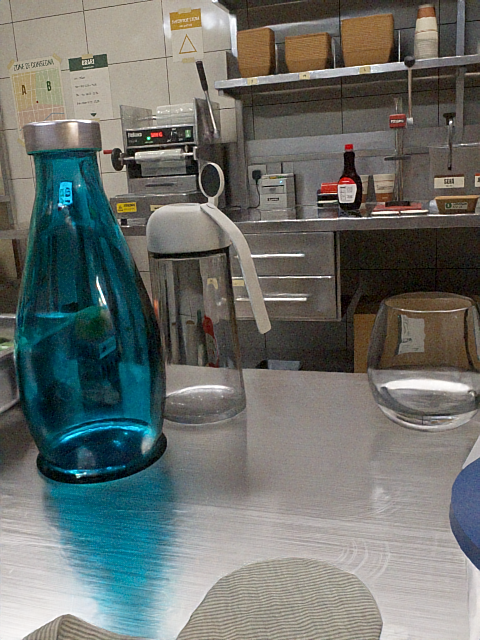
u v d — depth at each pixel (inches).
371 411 20.20
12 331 26.12
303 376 23.92
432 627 10.75
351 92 101.23
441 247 103.39
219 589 11.93
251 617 11.12
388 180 96.86
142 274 121.10
